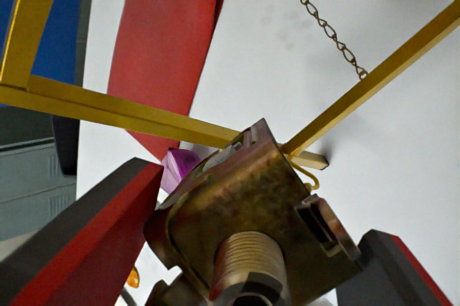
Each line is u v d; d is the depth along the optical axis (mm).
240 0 432
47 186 2036
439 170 319
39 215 2081
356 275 76
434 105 312
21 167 1846
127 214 57
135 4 557
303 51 391
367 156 366
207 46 478
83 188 823
